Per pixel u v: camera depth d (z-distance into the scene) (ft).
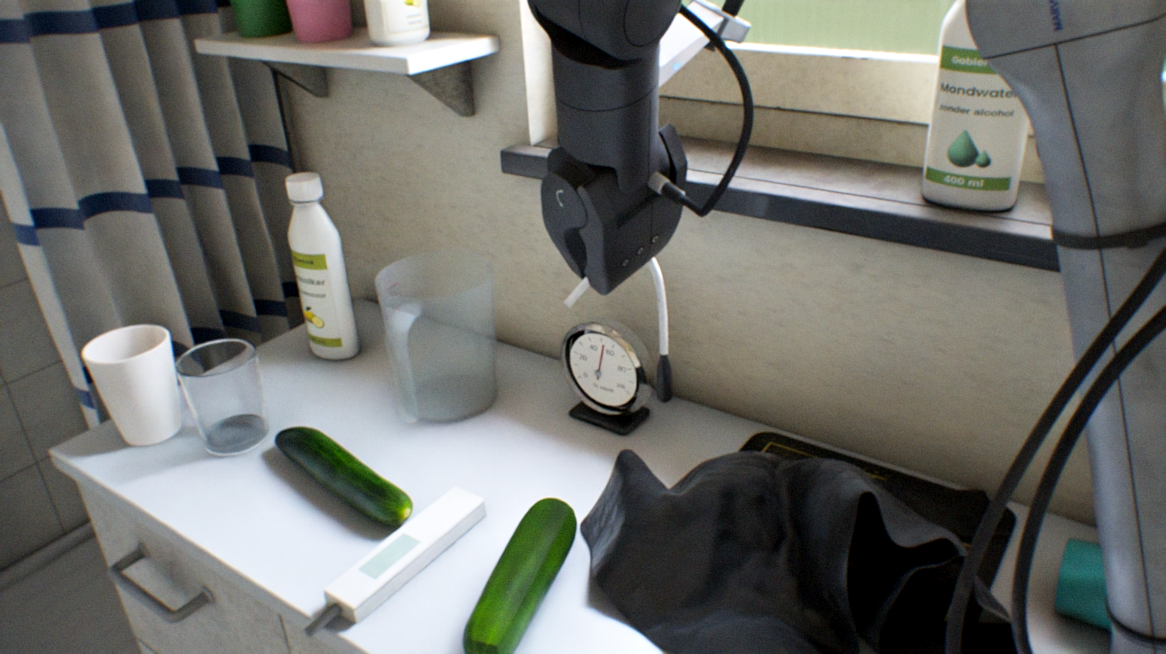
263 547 2.411
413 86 3.219
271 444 2.867
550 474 2.652
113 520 2.901
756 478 2.266
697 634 2.029
